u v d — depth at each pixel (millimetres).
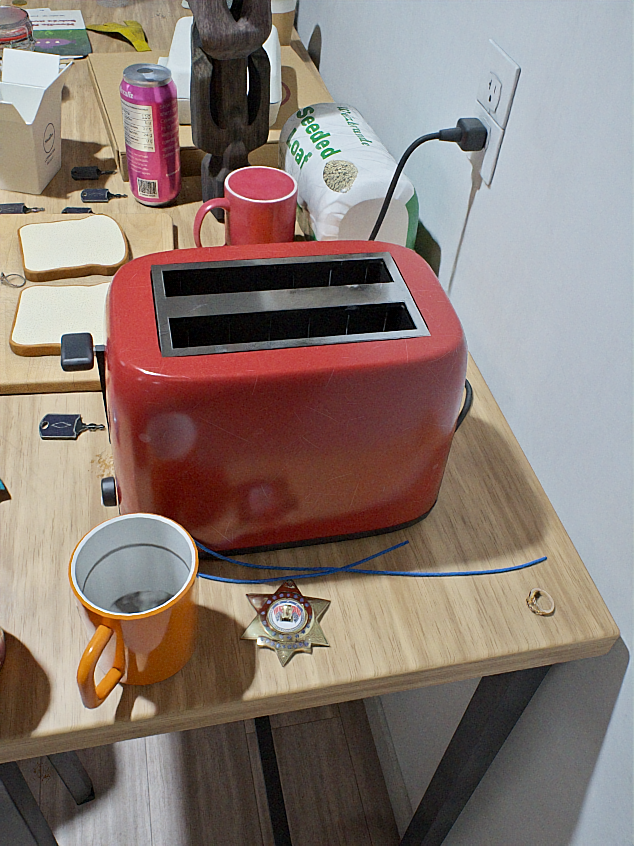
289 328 552
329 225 840
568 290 652
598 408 626
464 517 666
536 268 701
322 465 556
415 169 971
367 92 1129
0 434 690
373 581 613
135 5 1490
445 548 641
